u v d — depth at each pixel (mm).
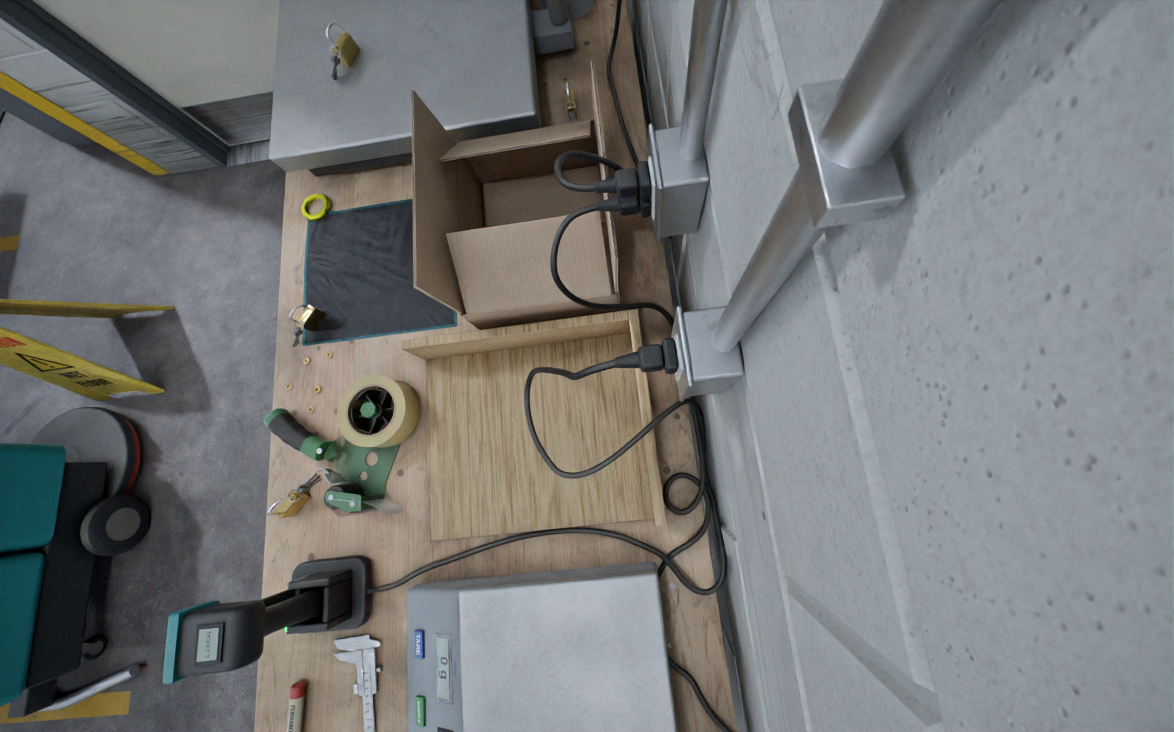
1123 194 85
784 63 246
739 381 431
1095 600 101
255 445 1738
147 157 1939
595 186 483
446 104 761
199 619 523
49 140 2179
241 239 1948
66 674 1620
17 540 1376
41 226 2070
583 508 692
